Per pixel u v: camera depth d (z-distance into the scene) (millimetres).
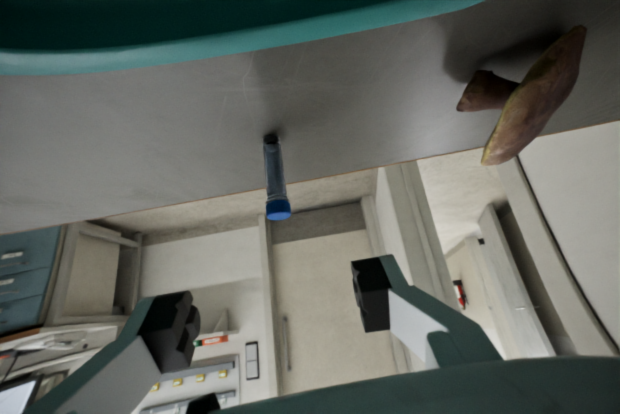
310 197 2702
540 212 453
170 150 187
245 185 242
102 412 89
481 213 3915
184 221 2817
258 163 213
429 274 1570
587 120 225
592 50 164
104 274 2513
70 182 206
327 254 2826
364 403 62
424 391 63
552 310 3256
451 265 6131
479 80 153
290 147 200
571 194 396
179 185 228
